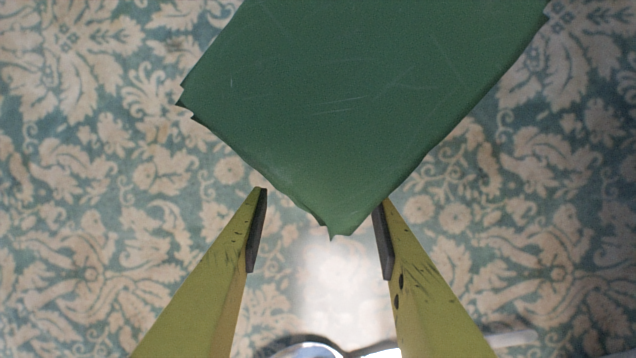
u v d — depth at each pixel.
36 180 0.261
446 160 0.243
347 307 0.256
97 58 0.251
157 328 0.074
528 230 0.244
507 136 0.240
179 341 0.071
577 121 0.236
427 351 0.075
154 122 0.252
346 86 0.099
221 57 0.099
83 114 0.255
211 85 0.100
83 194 0.260
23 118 0.258
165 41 0.247
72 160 0.258
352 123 0.099
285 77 0.098
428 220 0.247
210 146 0.252
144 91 0.251
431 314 0.083
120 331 0.267
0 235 0.266
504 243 0.246
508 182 0.242
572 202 0.241
